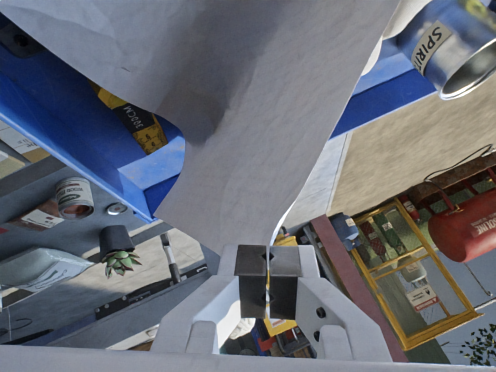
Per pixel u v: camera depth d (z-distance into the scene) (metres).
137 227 1.030
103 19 0.164
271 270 0.090
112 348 0.728
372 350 0.065
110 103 0.204
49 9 0.151
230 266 0.092
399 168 3.360
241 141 0.198
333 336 0.068
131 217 0.957
